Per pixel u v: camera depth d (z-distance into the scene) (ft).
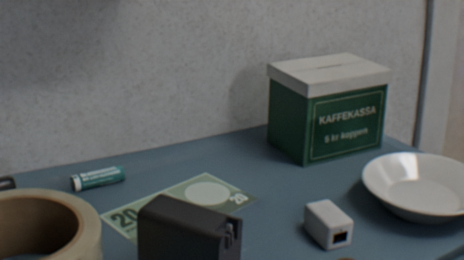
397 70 2.302
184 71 1.834
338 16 2.096
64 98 1.667
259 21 1.934
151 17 1.751
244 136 1.899
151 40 1.764
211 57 1.871
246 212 1.401
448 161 1.467
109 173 1.553
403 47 2.296
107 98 1.729
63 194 1.206
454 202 1.329
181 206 1.106
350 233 1.215
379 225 1.299
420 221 1.261
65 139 1.688
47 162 1.674
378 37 2.215
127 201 1.469
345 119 1.667
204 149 1.800
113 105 1.741
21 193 1.205
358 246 1.217
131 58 1.743
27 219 1.199
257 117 1.999
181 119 1.858
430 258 1.141
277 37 1.980
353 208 1.391
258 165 1.673
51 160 1.679
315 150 1.644
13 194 1.199
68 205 1.158
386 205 1.303
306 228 1.293
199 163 1.698
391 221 1.313
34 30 1.595
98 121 1.727
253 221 1.356
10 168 1.625
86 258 0.989
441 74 2.392
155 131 1.822
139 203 1.454
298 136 1.660
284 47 2.002
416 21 2.310
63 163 1.698
